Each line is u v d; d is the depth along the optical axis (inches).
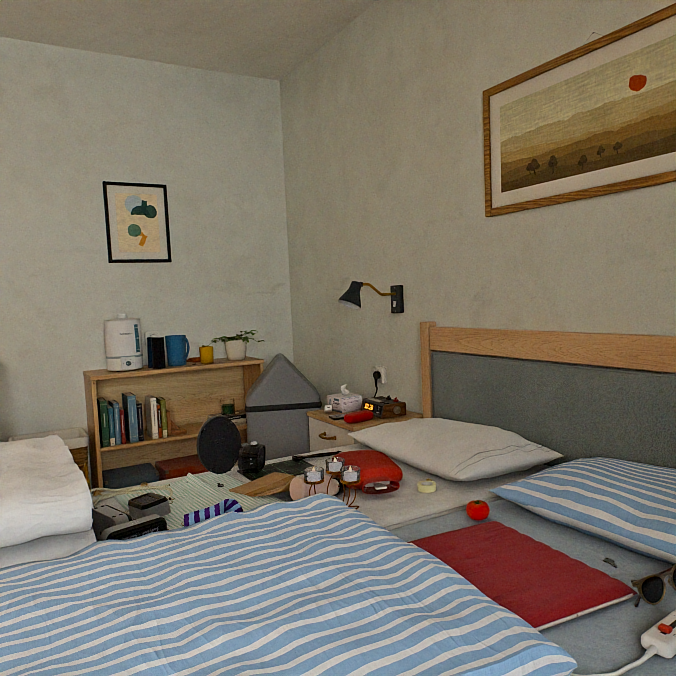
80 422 129.67
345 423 101.75
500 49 85.72
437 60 97.50
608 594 44.02
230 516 46.21
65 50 125.36
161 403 126.28
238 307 146.09
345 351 130.49
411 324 108.84
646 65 66.89
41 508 48.00
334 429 104.84
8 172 121.18
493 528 56.42
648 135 67.21
